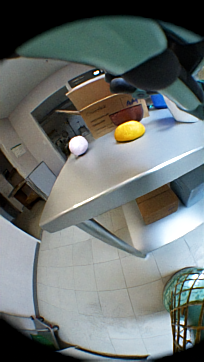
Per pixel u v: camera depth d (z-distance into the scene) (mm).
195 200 587
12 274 462
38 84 861
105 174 144
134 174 117
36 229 1649
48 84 976
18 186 2022
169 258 616
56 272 833
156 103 419
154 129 202
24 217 2489
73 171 216
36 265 956
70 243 1101
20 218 2681
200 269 318
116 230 1010
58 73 864
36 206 2481
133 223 749
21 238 986
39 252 1160
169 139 143
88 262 847
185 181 553
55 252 1070
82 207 123
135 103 302
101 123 333
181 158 106
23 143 1630
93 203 123
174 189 735
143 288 516
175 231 567
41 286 680
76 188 154
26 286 524
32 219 2054
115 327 258
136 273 634
